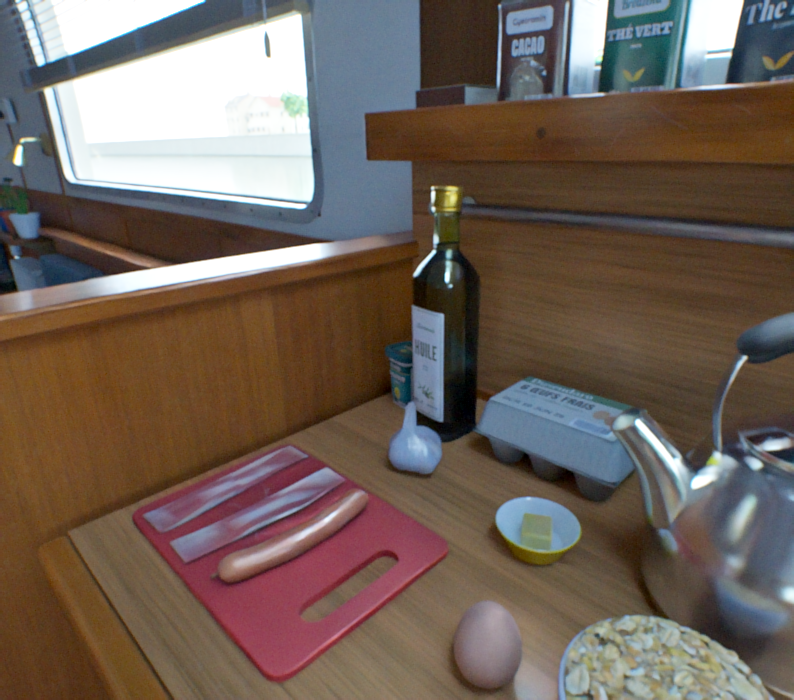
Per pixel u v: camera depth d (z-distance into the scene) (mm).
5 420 461
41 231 2194
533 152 512
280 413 665
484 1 666
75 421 502
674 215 506
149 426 553
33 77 1839
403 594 417
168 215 1465
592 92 602
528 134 511
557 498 525
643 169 514
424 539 463
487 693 341
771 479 331
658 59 449
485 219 603
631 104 440
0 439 462
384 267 727
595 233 564
